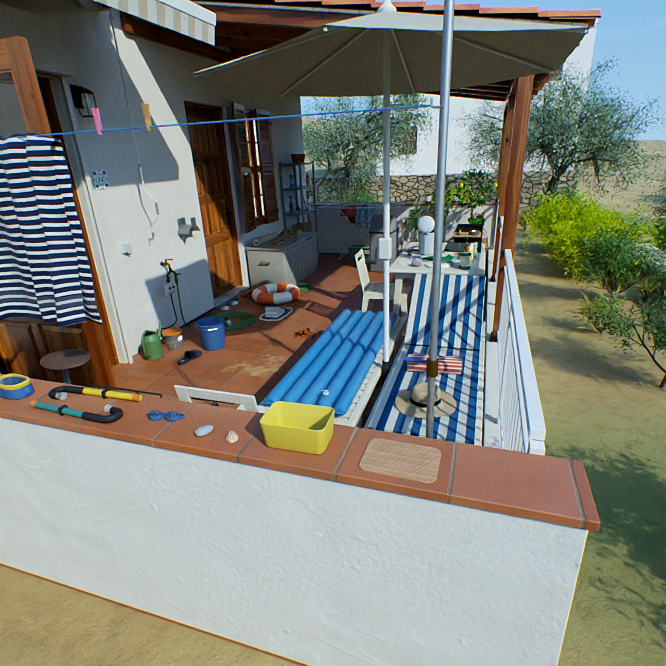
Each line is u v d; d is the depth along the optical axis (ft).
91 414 4.854
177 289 15.225
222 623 5.435
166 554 5.266
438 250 3.719
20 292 5.540
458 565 3.919
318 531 4.314
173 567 5.320
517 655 4.096
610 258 14.885
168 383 12.039
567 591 3.657
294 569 4.636
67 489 5.415
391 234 21.431
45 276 5.185
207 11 10.186
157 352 13.496
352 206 24.444
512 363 7.102
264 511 4.451
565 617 3.762
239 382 11.921
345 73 9.422
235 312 17.351
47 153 4.626
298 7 10.883
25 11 9.290
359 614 4.577
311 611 4.805
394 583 4.251
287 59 8.048
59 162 4.769
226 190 18.777
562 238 19.474
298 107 24.162
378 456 4.090
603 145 30.819
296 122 24.072
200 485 4.611
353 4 10.842
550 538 3.520
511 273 9.239
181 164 15.368
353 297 18.639
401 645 4.550
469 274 12.442
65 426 4.880
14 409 5.192
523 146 10.551
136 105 13.224
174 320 15.683
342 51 8.597
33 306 5.513
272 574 4.780
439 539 3.878
